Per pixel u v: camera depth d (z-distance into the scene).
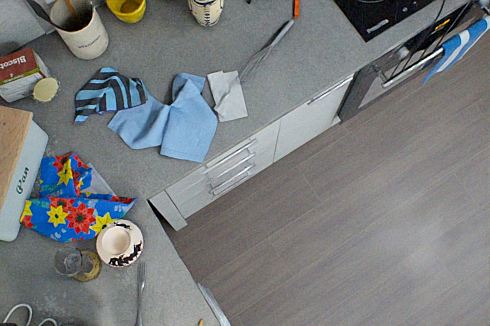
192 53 1.627
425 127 2.508
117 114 1.572
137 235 1.476
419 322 2.287
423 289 2.321
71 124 1.572
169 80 1.605
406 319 2.290
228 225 2.398
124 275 1.460
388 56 1.707
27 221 1.479
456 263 2.348
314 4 1.666
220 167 1.861
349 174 2.454
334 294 2.319
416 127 2.509
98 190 1.520
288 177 2.452
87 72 1.613
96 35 1.537
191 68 1.614
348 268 2.346
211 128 1.562
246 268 2.350
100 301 1.443
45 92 1.559
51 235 1.470
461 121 2.514
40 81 1.526
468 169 2.455
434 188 2.434
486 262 2.349
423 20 1.649
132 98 1.586
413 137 2.496
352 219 2.401
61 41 1.640
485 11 1.860
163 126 1.552
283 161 2.472
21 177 1.435
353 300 2.312
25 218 1.480
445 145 2.485
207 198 2.166
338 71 1.608
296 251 2.367
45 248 1.480
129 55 1.626
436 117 2.520
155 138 1.536
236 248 2.372
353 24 1.641
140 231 1.476
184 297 1.444
